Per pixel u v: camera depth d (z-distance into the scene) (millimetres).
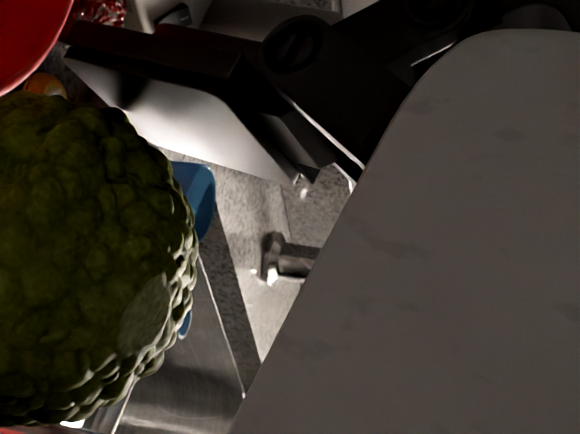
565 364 87
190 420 1008
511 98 107
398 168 110
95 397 151
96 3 440
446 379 92
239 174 763
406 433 92
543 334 90
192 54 141
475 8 134
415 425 92
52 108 152
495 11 135
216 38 152
